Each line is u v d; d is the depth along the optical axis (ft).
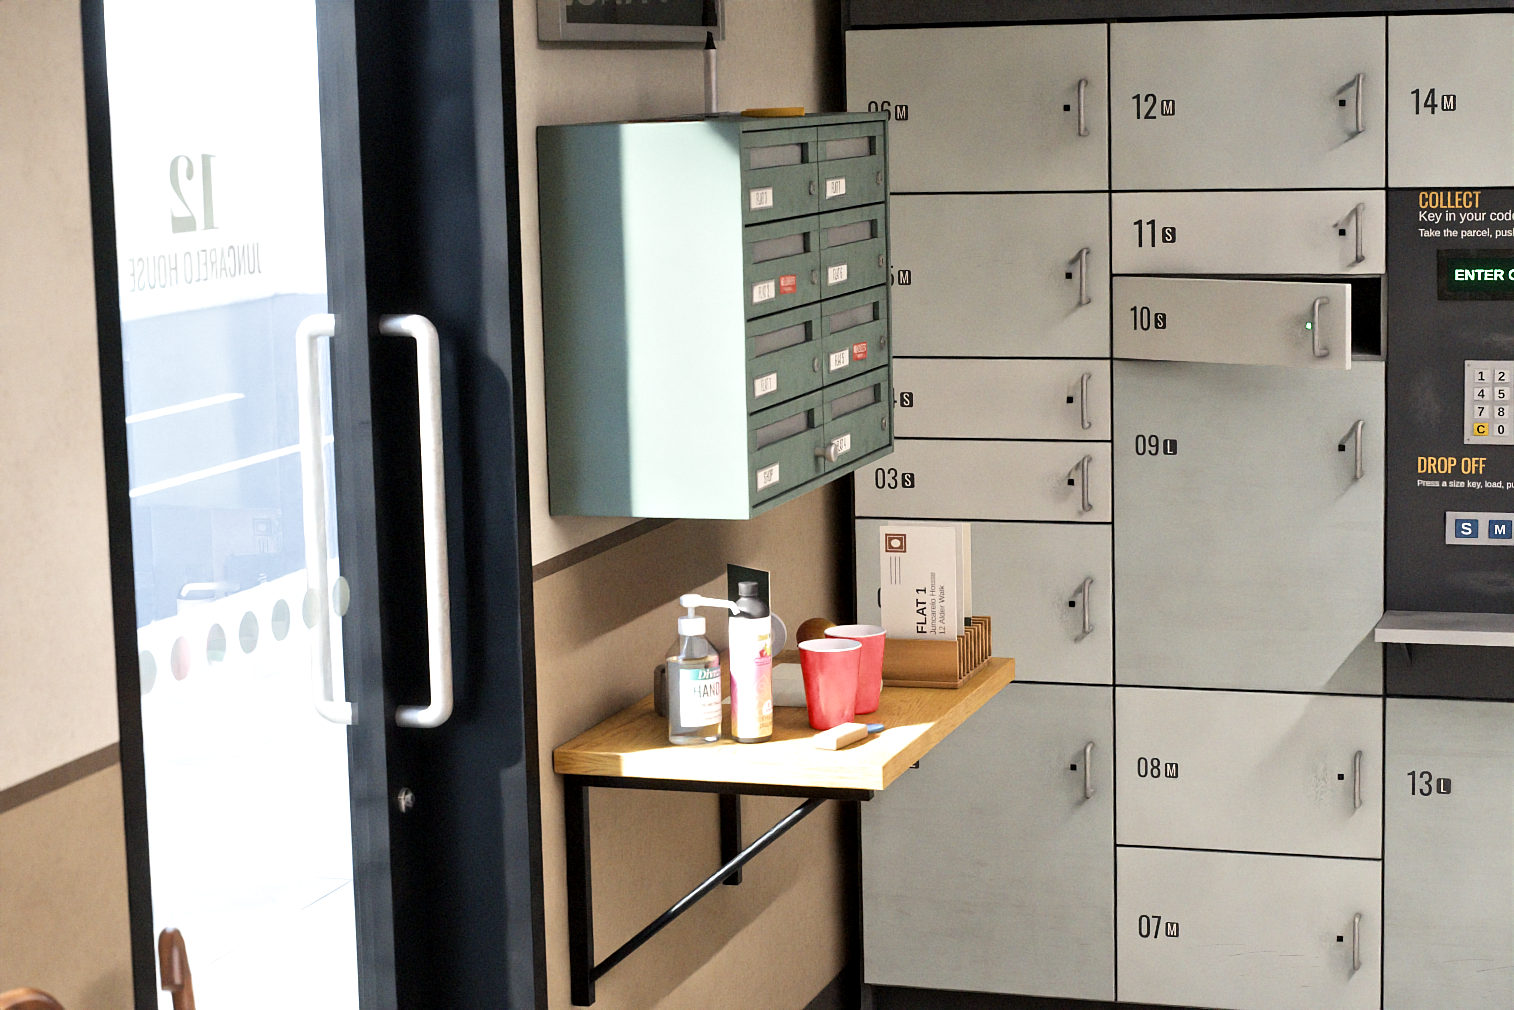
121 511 9.583
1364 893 16.162
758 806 15.886
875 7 16.320
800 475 13.454
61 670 9.270
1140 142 15.974
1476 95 15.408
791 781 12.782
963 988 16.945
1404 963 16.156
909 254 16.447
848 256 14.097
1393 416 15.782
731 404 12.691
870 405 14.511
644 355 12.780
